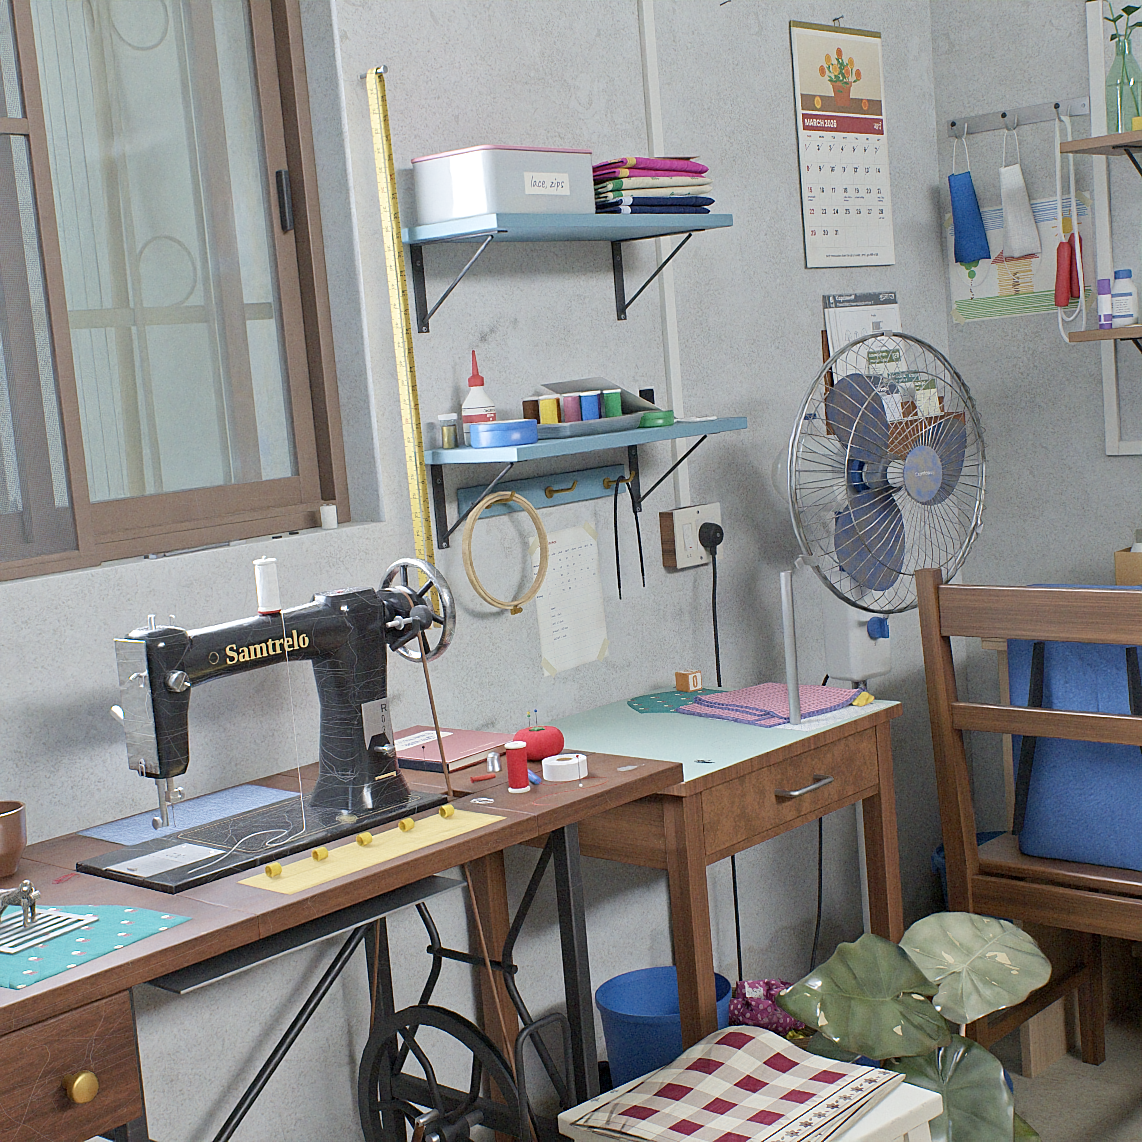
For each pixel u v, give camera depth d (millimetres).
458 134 2489
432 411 2462
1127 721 2428
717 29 2914
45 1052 1499
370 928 2292
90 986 1527
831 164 3146
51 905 1745
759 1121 1823
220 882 1774
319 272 2400
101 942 1612
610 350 2734
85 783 2069
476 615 2532
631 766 2114
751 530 3009
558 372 2649
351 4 2343
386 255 2358
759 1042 1982
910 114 3350
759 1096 1884
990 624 2530
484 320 2533
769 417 3040
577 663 2690
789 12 3060
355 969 2378
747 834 2310
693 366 2885
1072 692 2577
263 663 1918
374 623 2010
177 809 2093
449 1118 2148
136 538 2196
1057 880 2594
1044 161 3279
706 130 2898
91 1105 1532
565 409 2518
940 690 2607
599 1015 2743
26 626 2009
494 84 2540
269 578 1932
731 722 2506
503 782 2093
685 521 2821
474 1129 2548
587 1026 2060
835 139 3154
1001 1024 2754
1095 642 2426
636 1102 1889
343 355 2412
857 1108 1842
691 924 2230
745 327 2986
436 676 2477
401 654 2123
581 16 2672
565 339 2659
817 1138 1780
